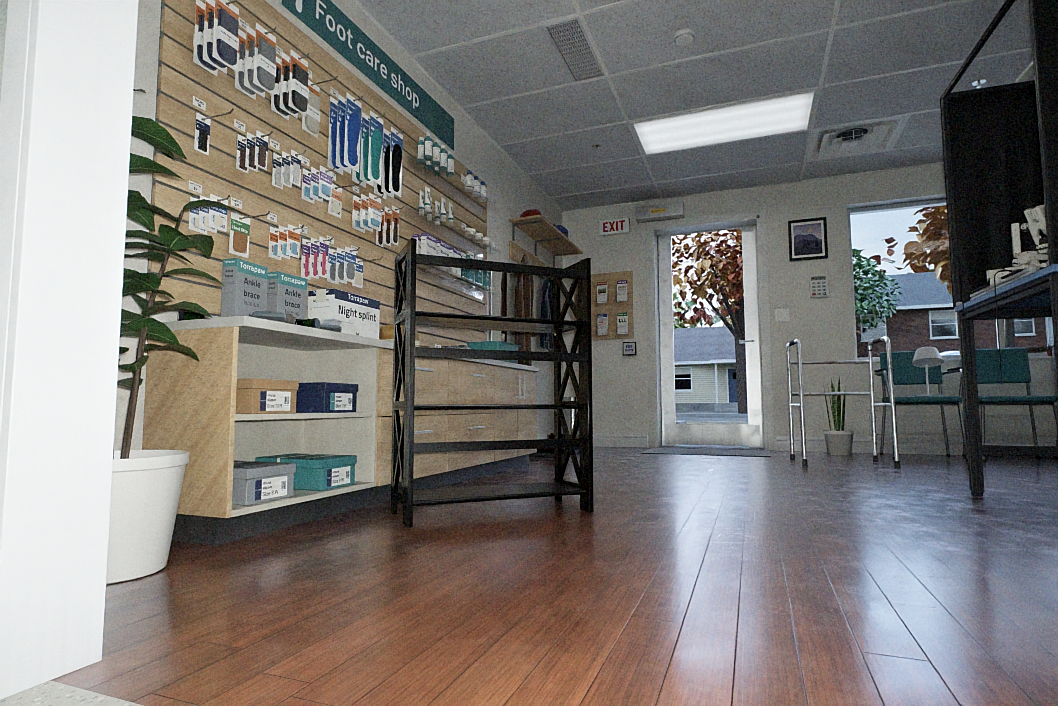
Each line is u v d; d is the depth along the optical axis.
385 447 2.341
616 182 5.241
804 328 5.117
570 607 1.146
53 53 0.875
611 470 3.573
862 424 4.899
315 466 2.063
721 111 3.963
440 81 3.605
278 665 0.892
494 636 1.003
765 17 3.016
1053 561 1.475
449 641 0.982
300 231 2.464
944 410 4.696
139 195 1.580
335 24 2.731
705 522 1.977
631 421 5.610
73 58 0.901
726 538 1.738
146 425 1.799
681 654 0.929
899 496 2.531
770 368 5.183
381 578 1.342
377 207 2.792
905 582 1.303
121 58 0.970
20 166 0.846
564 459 2.367
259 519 1.812
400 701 0.783
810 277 5.107
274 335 1.918
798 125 4.164
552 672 0.867
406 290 2.025
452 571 1.398
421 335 3.343
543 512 2.169
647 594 1.224
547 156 4.691
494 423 3.335
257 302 1.974
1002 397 4.069
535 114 4.014
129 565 1.323
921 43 3.236
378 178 2.804
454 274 3.481
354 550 1.603
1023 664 0.890
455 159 3.806
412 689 0.816
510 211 4.715
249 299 1.940
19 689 0.809
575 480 3.098
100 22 0.940
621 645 0.964
